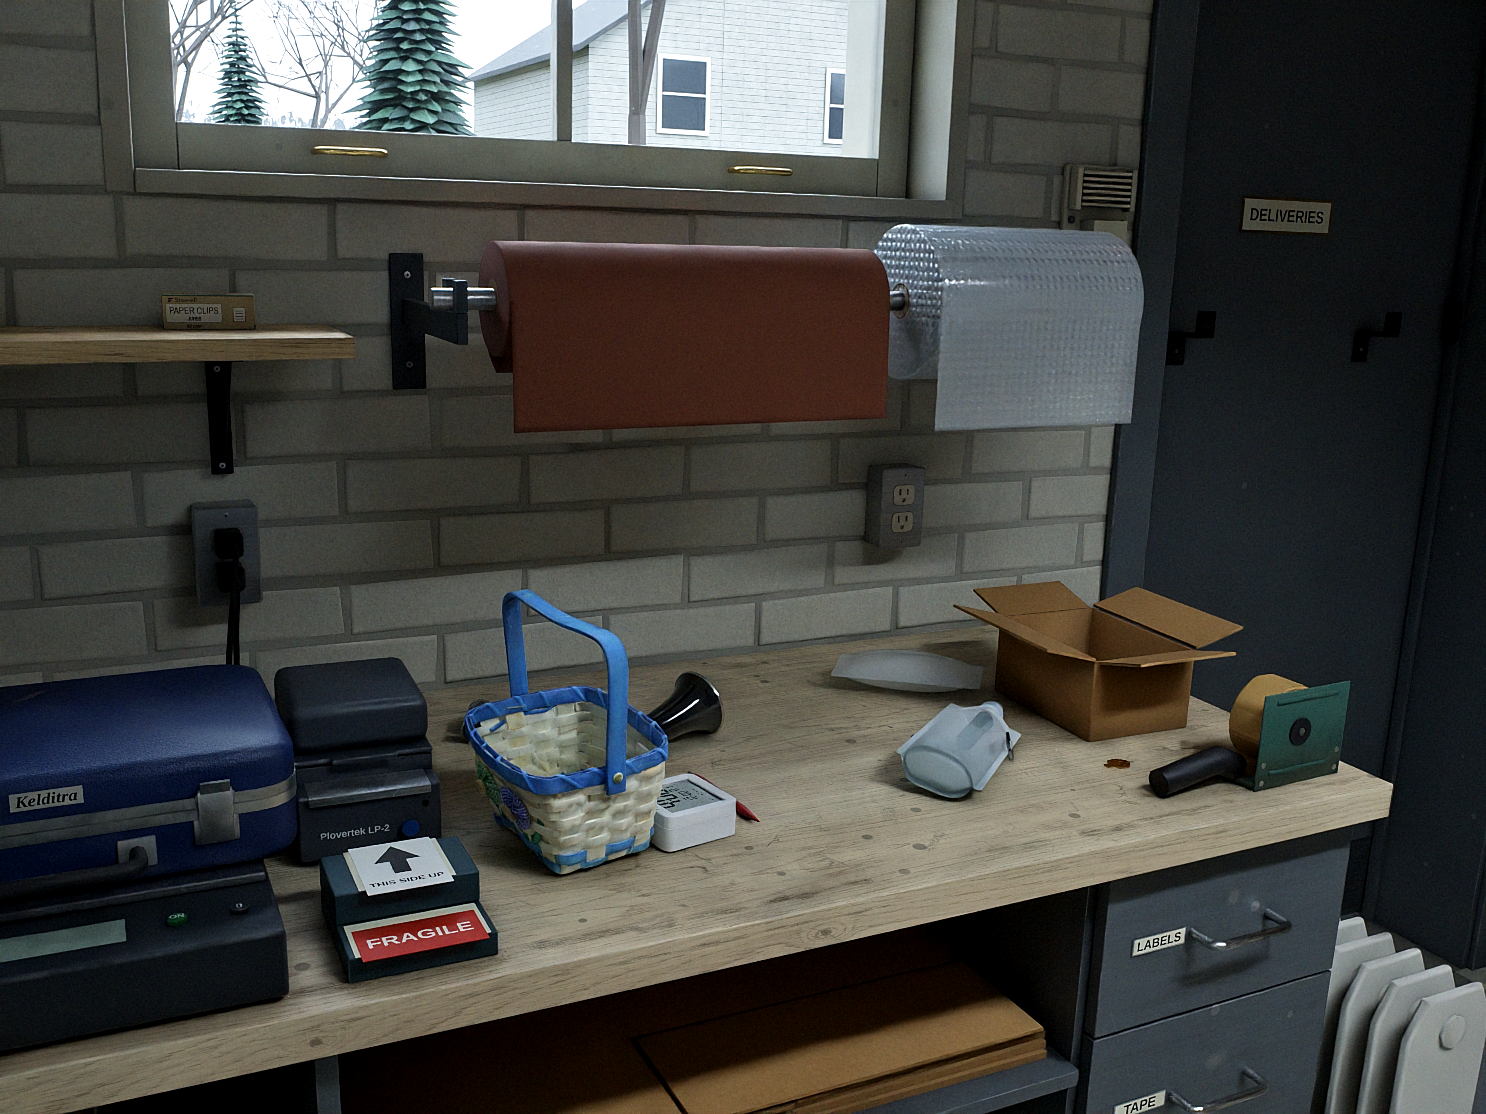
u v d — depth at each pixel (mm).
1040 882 1322
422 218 1611
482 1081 1352
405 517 1685
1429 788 2927
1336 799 1489
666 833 1302
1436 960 2921
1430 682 2906
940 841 1351
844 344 1559
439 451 1685
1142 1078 1499
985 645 1996
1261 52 2424
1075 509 2141
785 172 1869
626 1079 1359
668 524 1840
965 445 2026
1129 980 1453
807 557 1947
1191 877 1459
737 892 1235
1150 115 2014
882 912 1244
